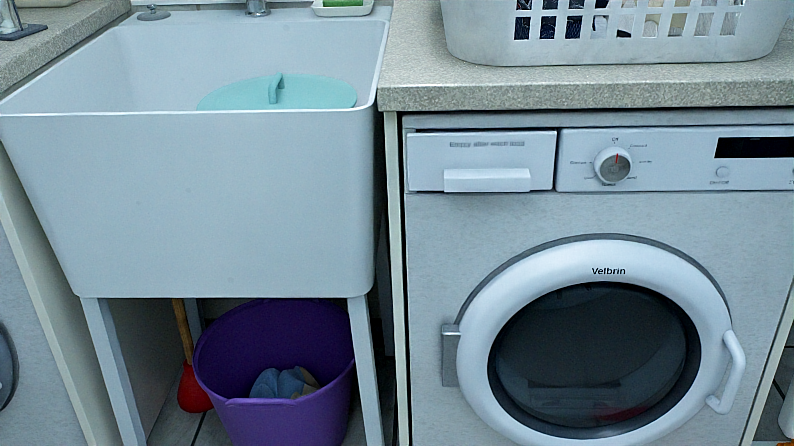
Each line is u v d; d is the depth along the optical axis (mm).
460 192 1004
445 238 1040
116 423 1406
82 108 1223
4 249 1110
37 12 1320
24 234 1096
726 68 912
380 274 1620
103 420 1351
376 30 1356
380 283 1634
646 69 919
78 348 1259
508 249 1046
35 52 1119
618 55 929
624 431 1185
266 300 1576
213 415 1614
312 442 1411
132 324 1483
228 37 1376
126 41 1383
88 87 1247
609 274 1005
